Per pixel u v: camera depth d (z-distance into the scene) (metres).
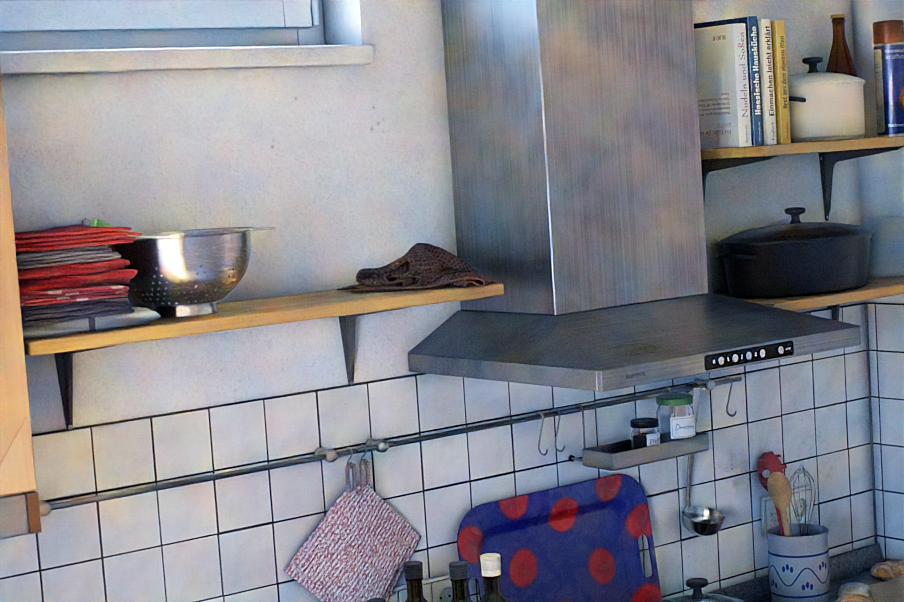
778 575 3.414
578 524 3.217
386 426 2.953
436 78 3.004
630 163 2.935
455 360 2.873
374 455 2.939
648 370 2.644
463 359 2.855
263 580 2.812
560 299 2.848
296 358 2.846
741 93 3.182
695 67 3.023
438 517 3.026
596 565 3.232
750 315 2.943
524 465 3.141
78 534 2.611
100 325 2.396
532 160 2.849
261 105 2.792
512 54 2.861
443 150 3.017
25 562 2.560
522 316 2.894
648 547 3.295
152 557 2.688
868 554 3.718
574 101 2.855
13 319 2.204
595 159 2.886
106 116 2.627
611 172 2.909
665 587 3.367
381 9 2.929
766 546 3.541
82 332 2.382
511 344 2.815
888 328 3.668
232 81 2.758
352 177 2.903
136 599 2.673
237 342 2.777
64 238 2.337
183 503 2.719
